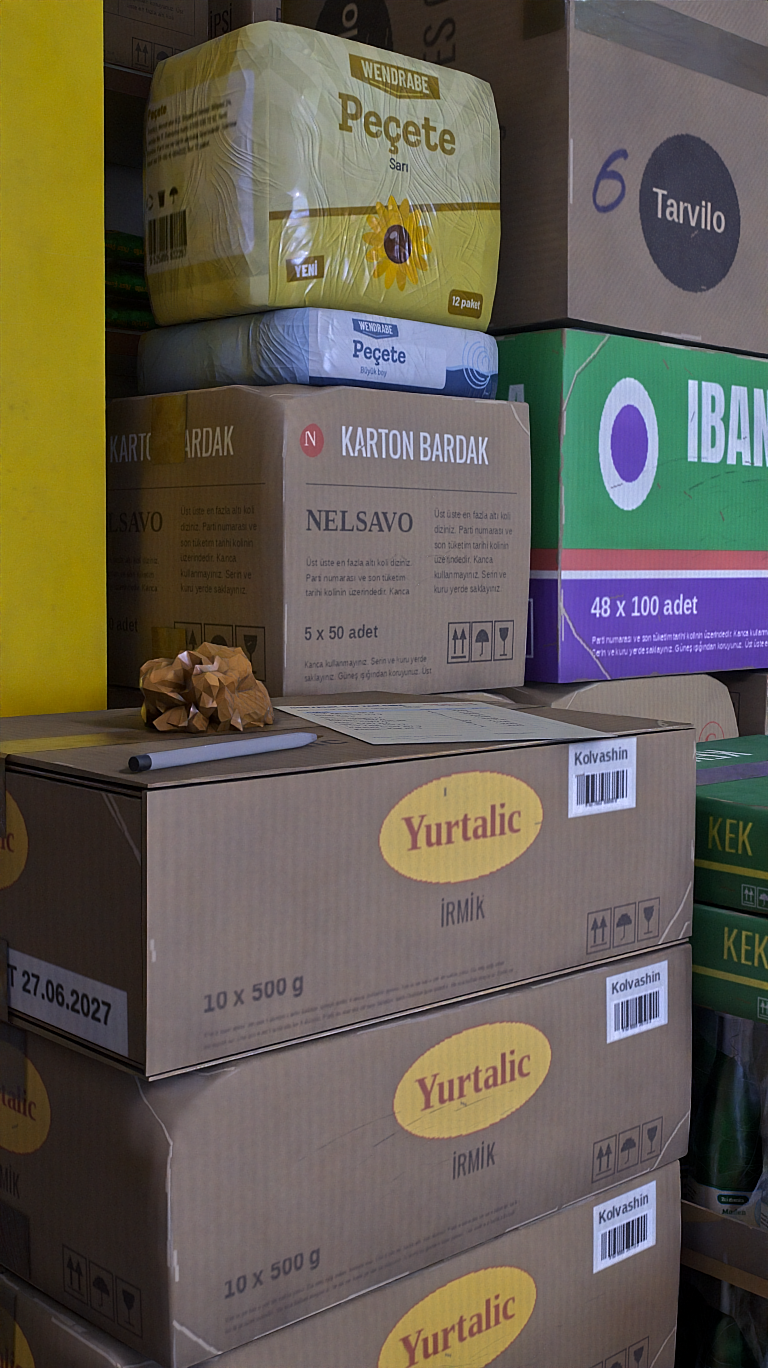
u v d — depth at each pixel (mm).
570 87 1392
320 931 789
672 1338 1016
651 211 1479
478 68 1465
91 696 1329
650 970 974
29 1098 819
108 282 2291
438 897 843
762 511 1630
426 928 839
